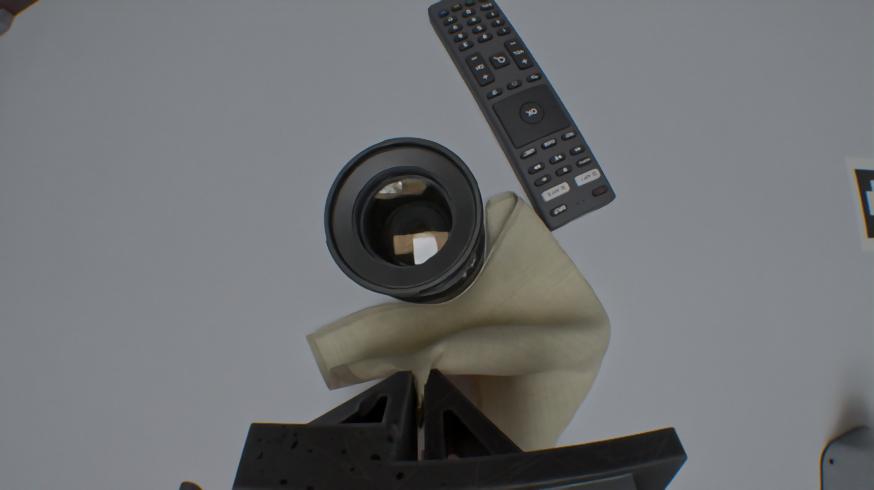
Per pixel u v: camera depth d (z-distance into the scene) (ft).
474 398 0.795
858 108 0.806
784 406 0.721
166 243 0.924
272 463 0.232
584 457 0.226
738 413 0.734
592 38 0.904
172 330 0.885
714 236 0.802
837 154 0.796
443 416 0.366
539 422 0.743
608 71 0.886
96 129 1.022
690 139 0.842
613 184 0.842
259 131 0.945
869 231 0.754
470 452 0.363
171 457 0.834
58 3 1.202
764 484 0.696
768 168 0.812
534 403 0.761
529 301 0.801
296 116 0.940
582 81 0.887
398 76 0.931
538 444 0.728
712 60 0.868
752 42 0.866
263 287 0.879
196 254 0.909
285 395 0.835
